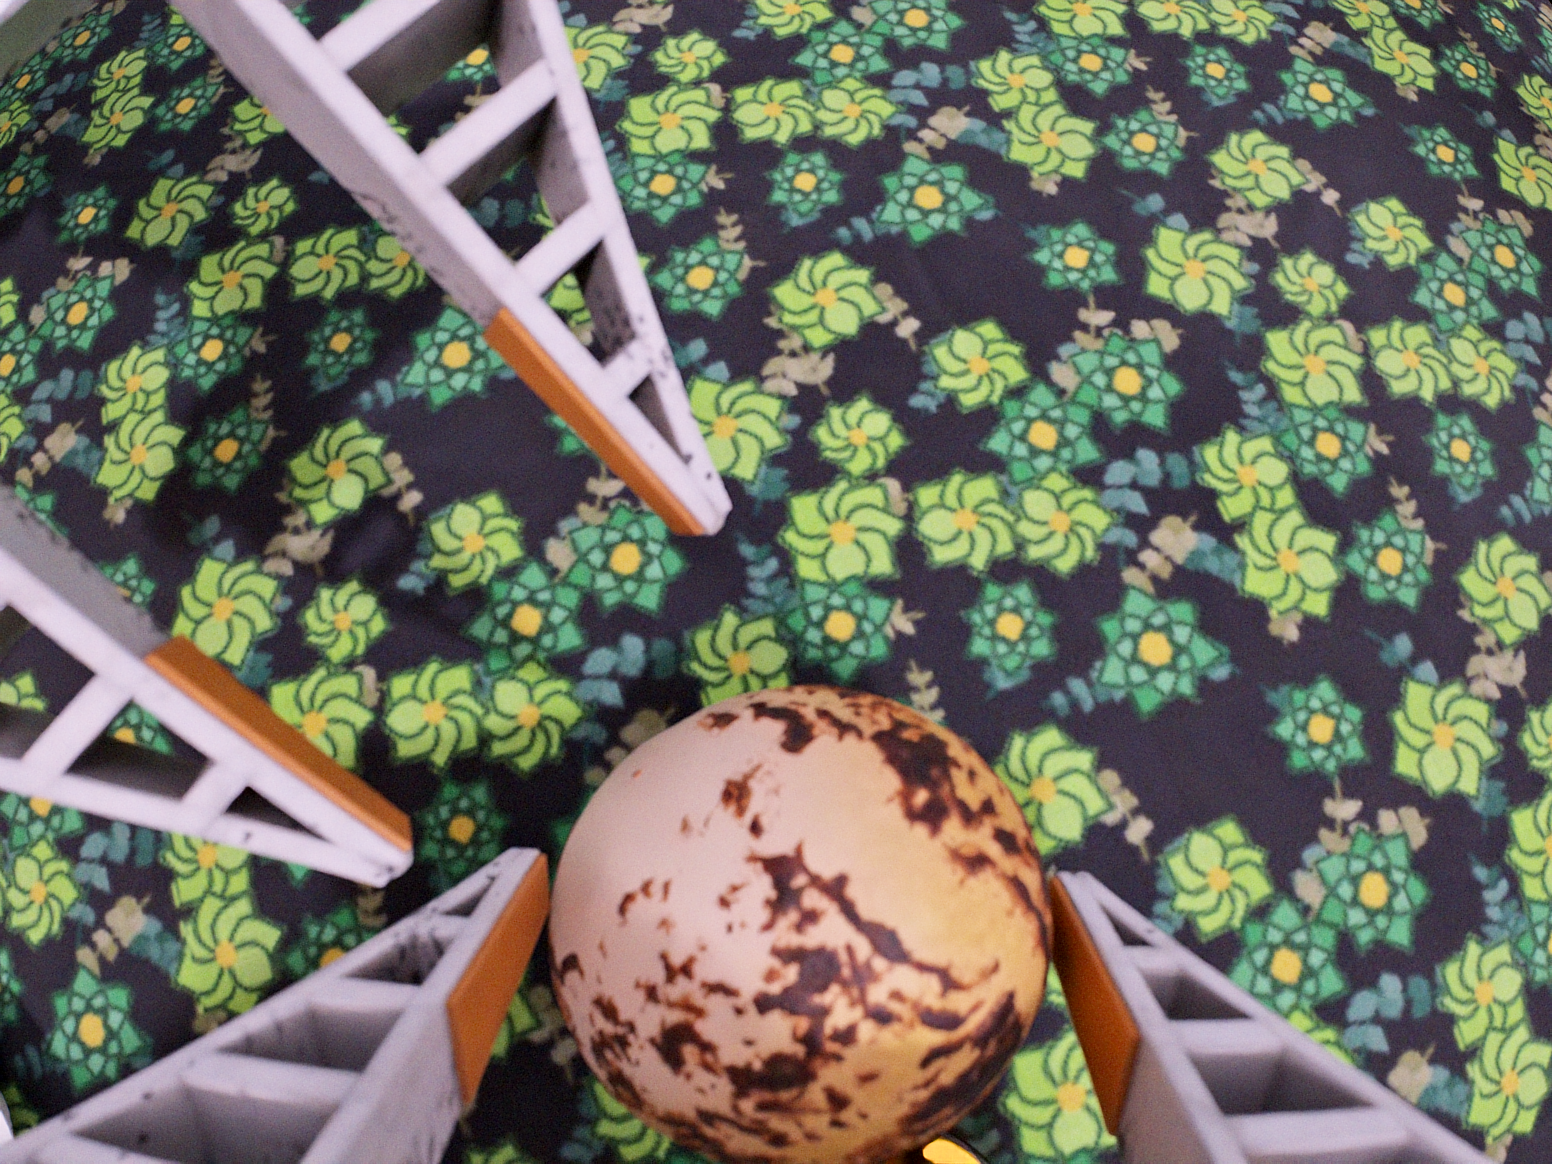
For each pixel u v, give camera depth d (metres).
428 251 0.086
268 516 0.227
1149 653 0.211
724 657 0.214
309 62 0.069
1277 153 0.248
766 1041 0.086
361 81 0.076
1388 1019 0.186
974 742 0.207
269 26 0.067
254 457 0.232
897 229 0.244
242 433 0.234
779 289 0.240
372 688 0.214
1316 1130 0.065
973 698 0.209
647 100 0.259
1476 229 0.240
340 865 0.083
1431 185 0.245
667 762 0.110
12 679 0.218
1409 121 0.252
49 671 0.218
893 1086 0.085
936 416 0.228
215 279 0.248
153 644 0.078
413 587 0.221
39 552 0.071
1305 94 0.254
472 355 0.238
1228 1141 0.065
